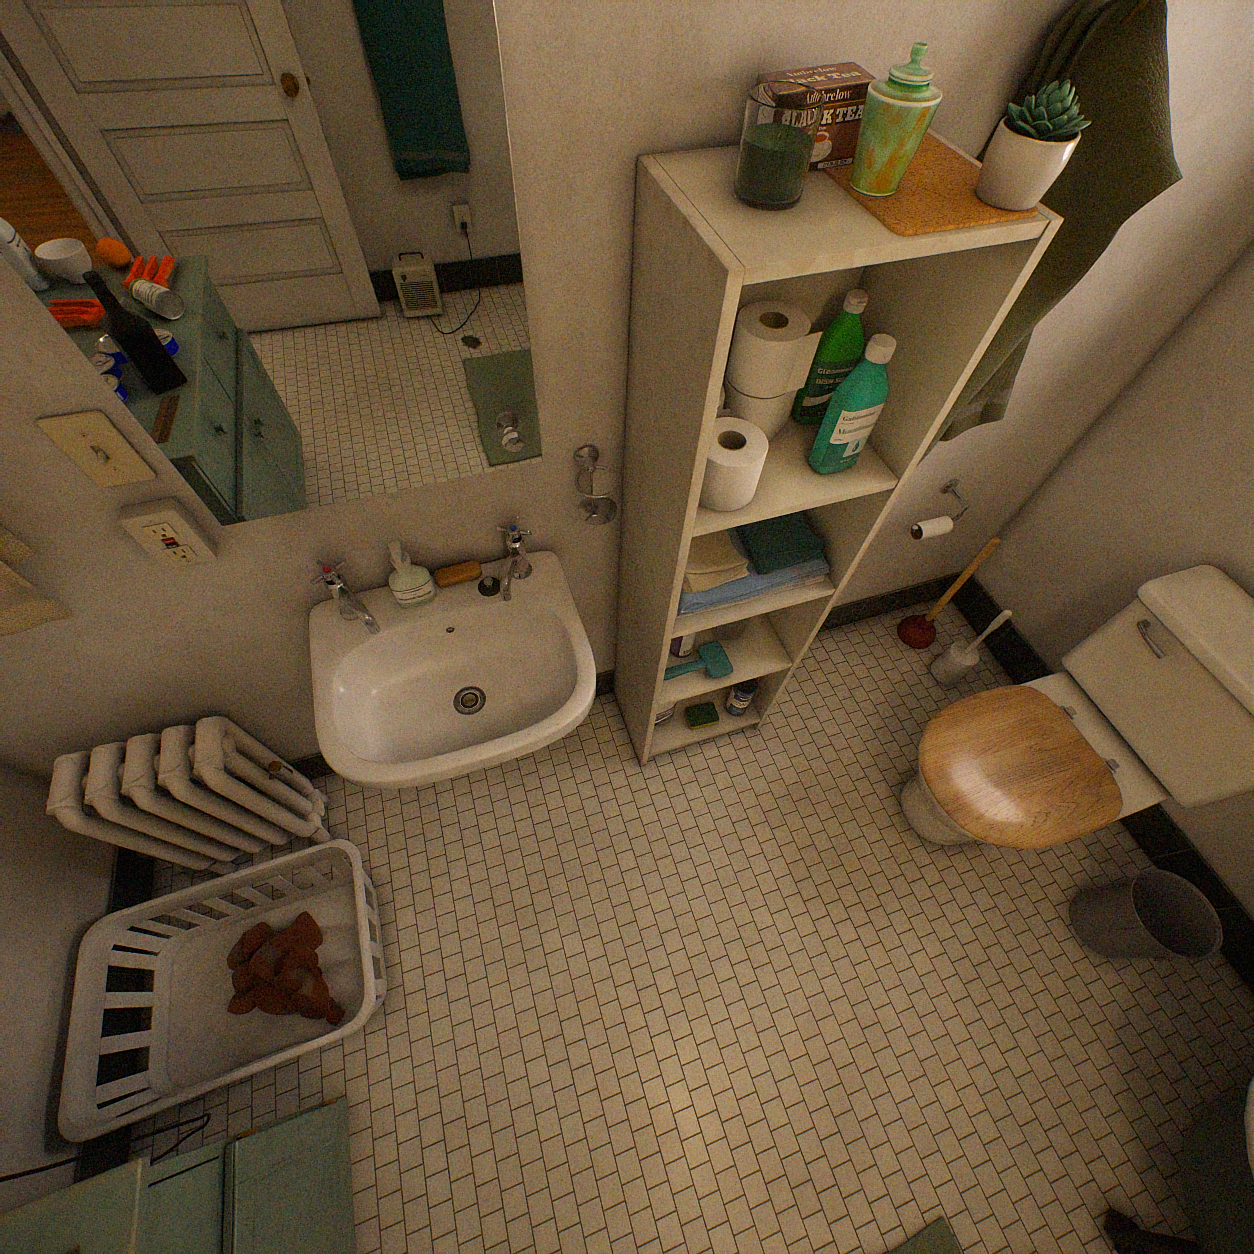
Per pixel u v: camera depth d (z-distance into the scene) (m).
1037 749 1.483
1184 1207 1.369
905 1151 1.401
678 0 0.639
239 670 1.304
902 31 0.729
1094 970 1.616
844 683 2.062
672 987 1.561
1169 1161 1.410
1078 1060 1.507
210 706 1.376
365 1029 1.492
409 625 1.180
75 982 1.303
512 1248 1.294
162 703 1.312
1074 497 1.722
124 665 1.179
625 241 0.823
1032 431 1.550
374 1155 1.367
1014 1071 1.490
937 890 1.710
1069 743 1.495
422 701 1.239
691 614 1.234
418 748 1.182
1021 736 1.501
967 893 1.709
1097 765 1.468
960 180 0.719
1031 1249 1.322
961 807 1.402
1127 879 1.541
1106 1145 1.421
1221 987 1.606
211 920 1.547
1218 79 0.917
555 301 0.860
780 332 0.894
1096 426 1.615
